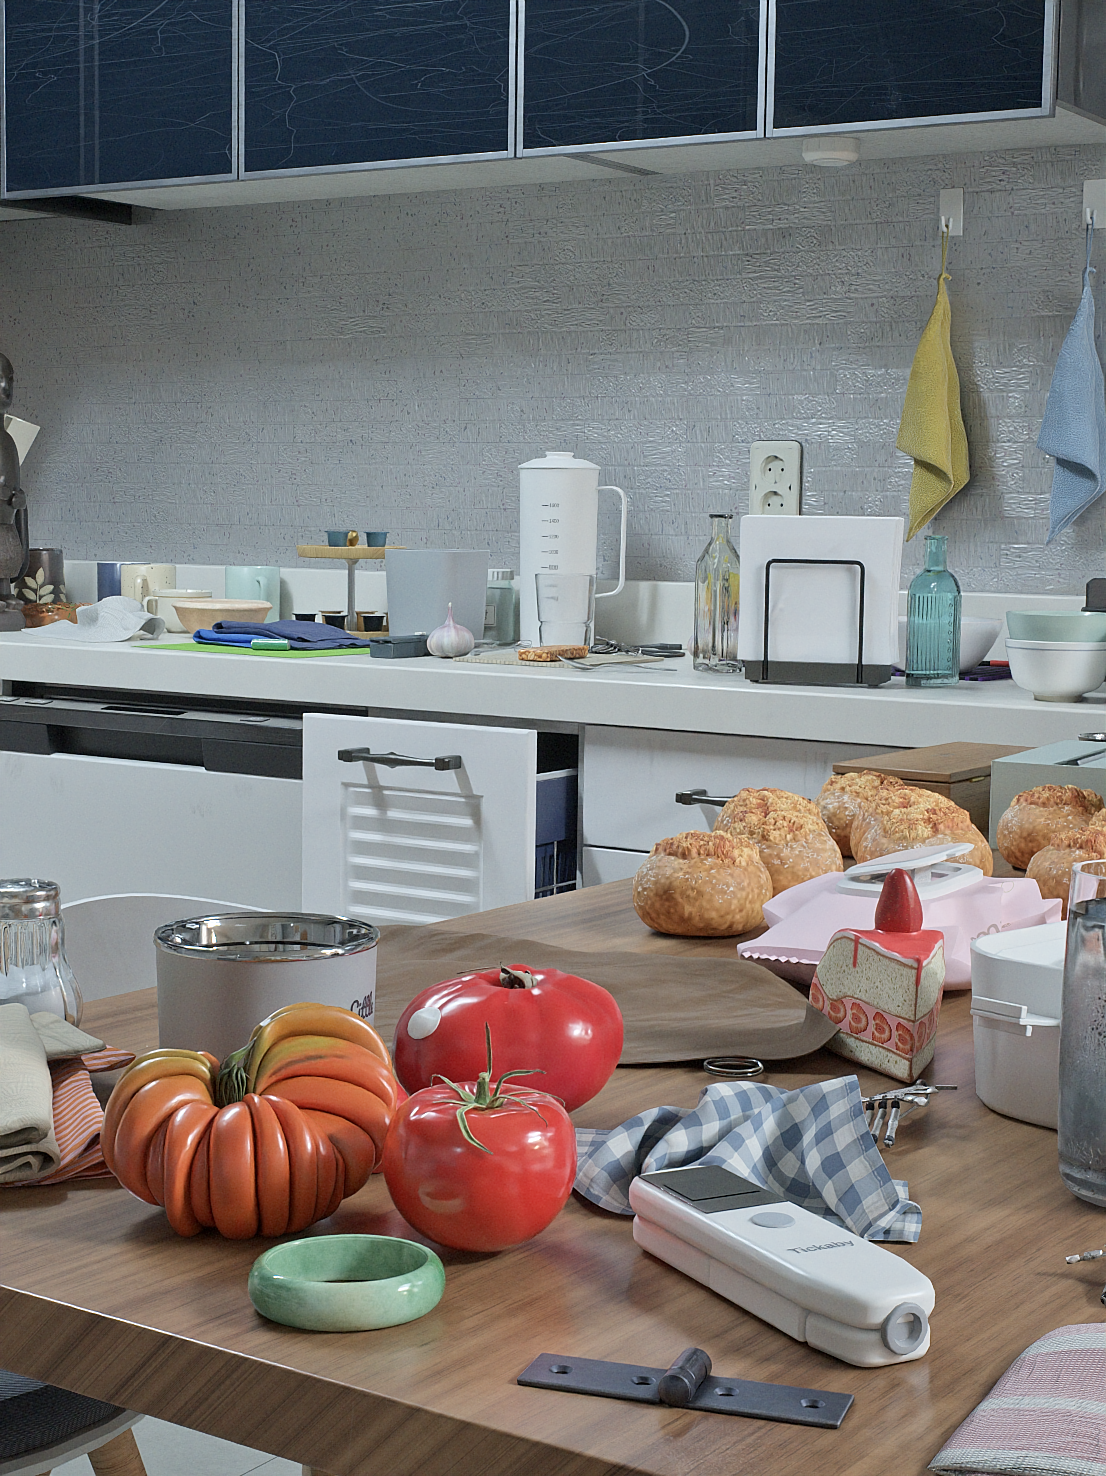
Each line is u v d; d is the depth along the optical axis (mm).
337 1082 939
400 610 3128
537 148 2915
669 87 2809
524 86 2919
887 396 3054
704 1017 1310
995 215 2955
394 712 2834
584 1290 859
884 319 3048
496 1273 876
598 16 2854
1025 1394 746
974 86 2601
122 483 3789
